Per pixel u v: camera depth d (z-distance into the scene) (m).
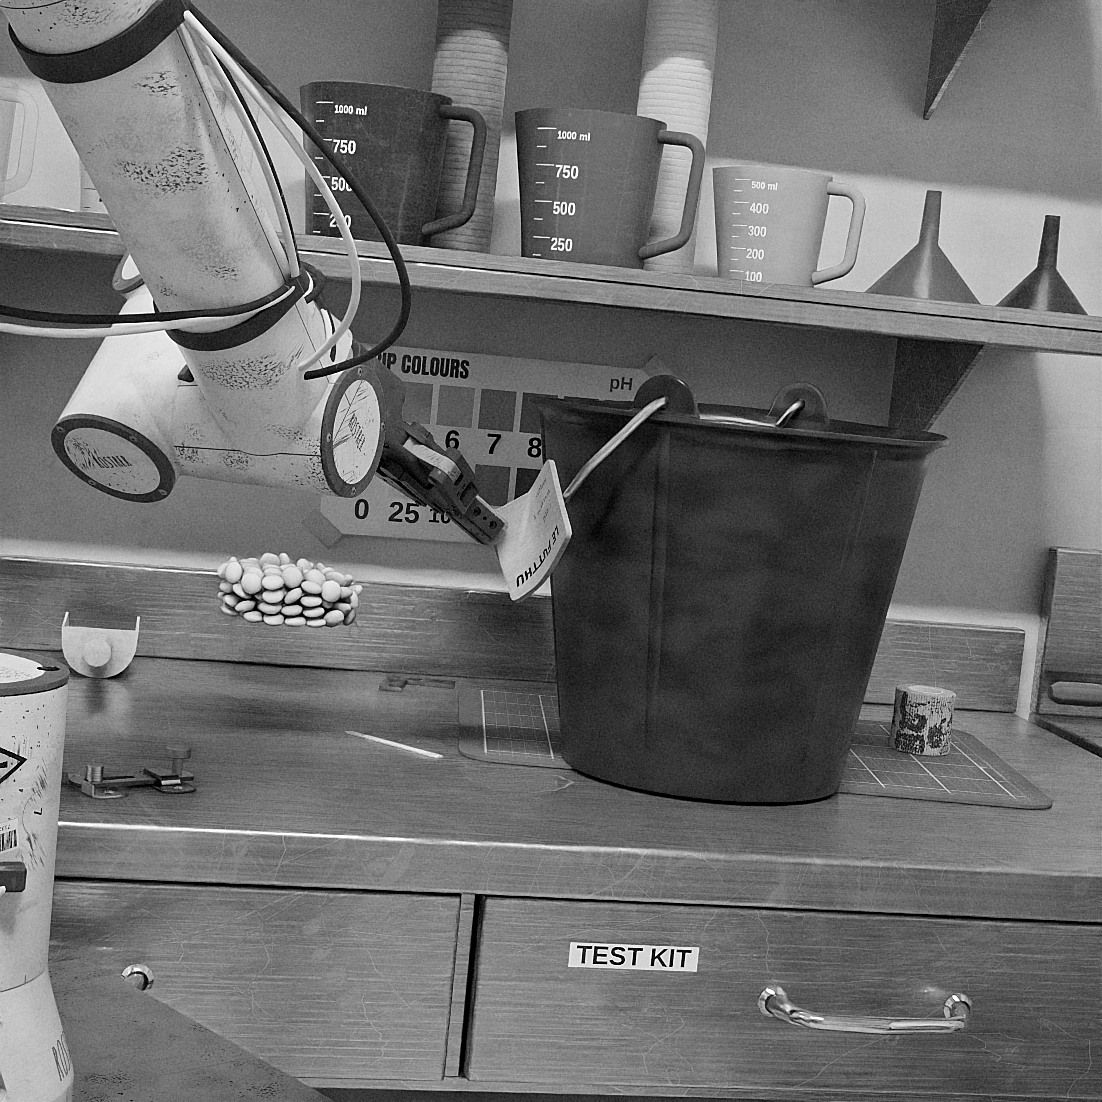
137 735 1.515
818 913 1.372
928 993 1.393
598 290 1.643
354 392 1.234
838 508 1.434
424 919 1.323
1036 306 1.797
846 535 1.444
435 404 1.870
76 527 1.832
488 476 1.887
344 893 1.312
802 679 1.463
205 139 1.057
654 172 1.724
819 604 1.451
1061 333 1.717
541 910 1.337
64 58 0.989
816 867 1.350
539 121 1.707
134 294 1.308
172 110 1.031
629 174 1.700
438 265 1.619
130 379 1.255
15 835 0.944
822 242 1.923
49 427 1.817
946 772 1.655
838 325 1.682
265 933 1.306
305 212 1.711
